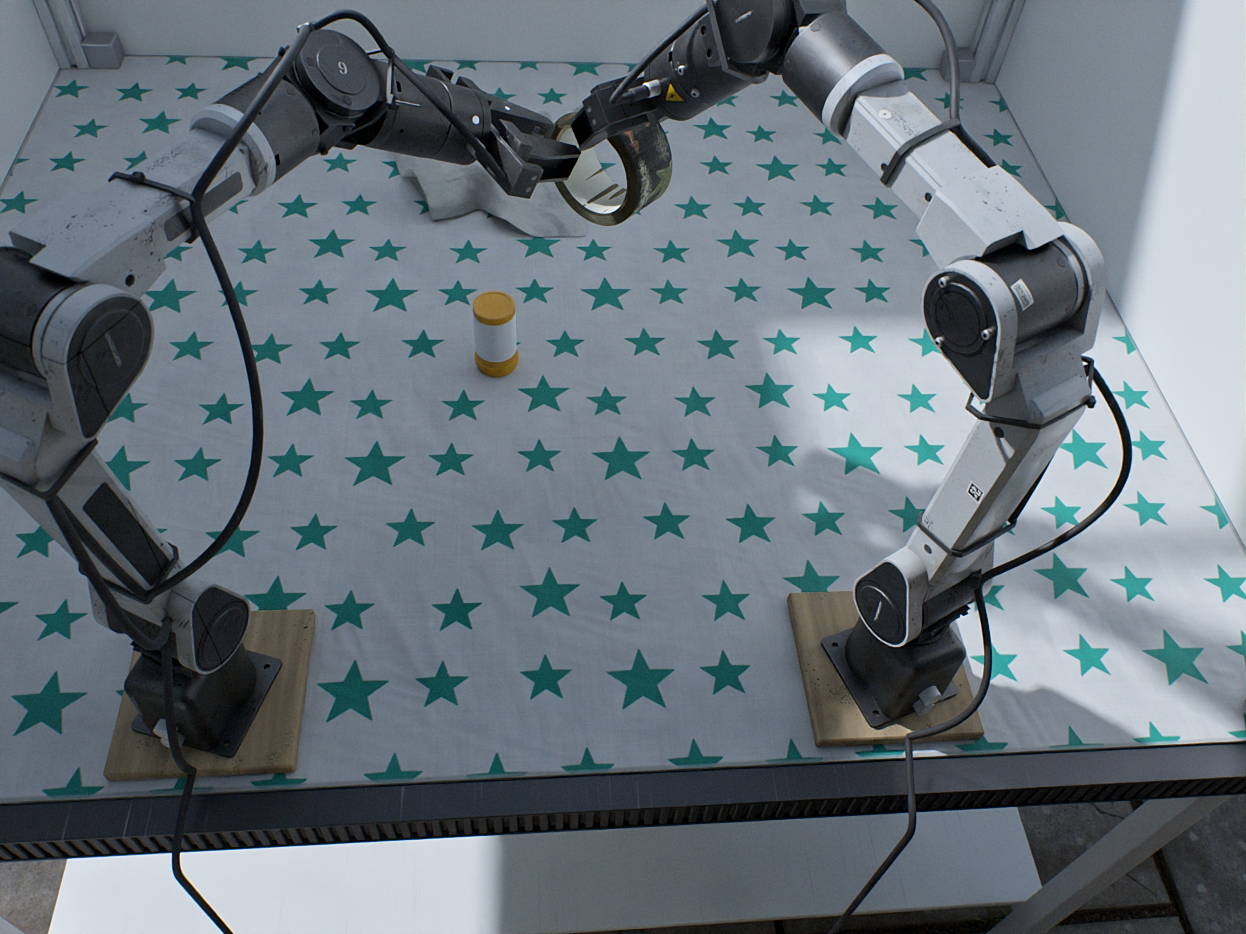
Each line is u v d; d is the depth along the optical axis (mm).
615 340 1175
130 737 835
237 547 970
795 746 880
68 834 800
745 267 1269
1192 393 1122
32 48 1365
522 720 880
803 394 1140
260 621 908
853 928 1618
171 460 1029
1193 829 1751
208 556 643
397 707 880
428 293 1205
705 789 855
